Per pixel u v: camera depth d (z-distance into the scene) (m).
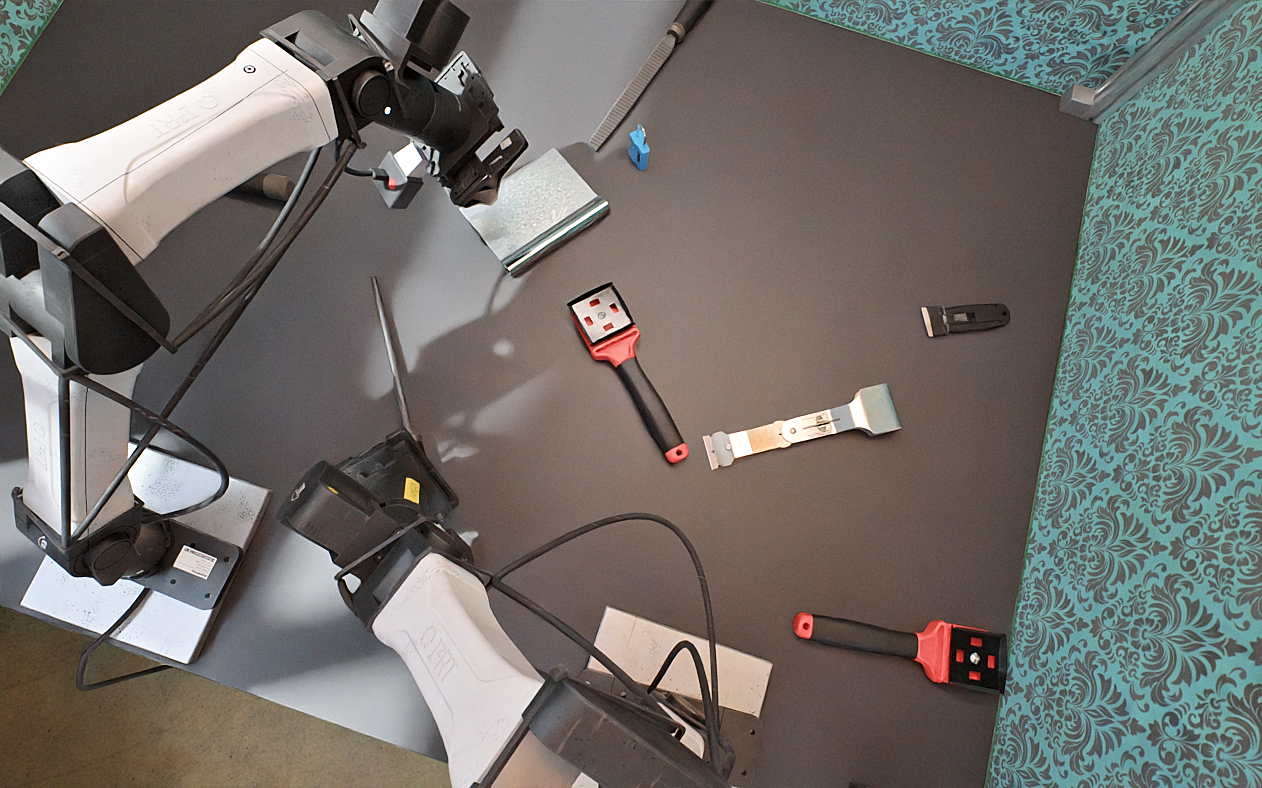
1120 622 0.596
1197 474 0.567
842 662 0.719
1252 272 0.580
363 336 0.778
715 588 0.731
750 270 0.823
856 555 0.747
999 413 0.795
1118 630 0.595
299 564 0.715
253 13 0.875
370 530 0.499
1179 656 0.529
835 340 0.807
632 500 0.749
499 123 0.638
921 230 0.848
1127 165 0.808
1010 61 0.884
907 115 0.888
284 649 0.694
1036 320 0.827
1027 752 0.654
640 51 0.891
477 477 0.746
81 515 0.539
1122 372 0.698
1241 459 0.532
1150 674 0.549
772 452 0.770
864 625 0.710
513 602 0.717
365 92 0.494
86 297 0.397
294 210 0.811
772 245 0.833
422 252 0.807
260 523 0.723
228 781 1.315
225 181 0.457
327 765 1.330
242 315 0.777
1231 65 0.689
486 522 0.735
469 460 0.750
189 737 1.330
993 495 0.771
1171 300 0.663
